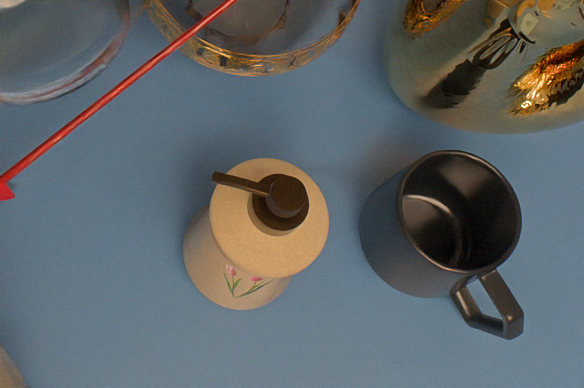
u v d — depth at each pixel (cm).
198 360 66.9
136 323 67.7
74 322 67.6
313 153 72.7
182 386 66.2
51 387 65.9
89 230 70.0
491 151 73.2
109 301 68.2
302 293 68.8
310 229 57.4
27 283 68.5
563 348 67.9
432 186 70.6
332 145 73.0
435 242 69.8
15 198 70.8
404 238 61.8
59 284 68.5
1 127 72.8
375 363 67.1
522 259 70.2
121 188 71.3
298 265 57.3
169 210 70.8
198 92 74.3
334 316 68.2
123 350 67.0
